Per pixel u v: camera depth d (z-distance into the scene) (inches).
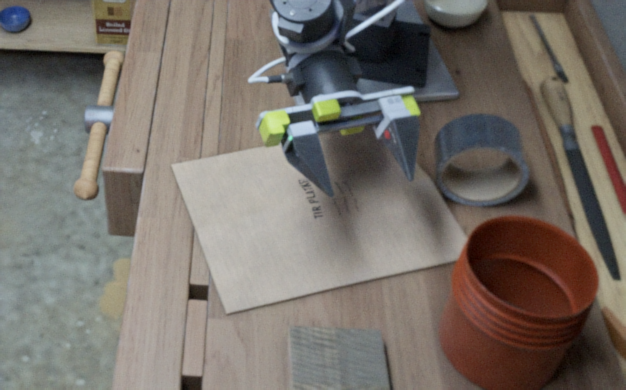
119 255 78.54
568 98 45.29
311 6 31.68
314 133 31.77
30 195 84.42
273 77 33.57
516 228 31.11
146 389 31.37
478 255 31.90
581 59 47.69
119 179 40.20
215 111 42.66
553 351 29.07
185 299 34.30
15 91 96.36
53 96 95.54
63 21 89.74
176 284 34.85
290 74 33.77
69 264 77.92
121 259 78.17
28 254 78.91
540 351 28.87
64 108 93.98
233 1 49.75
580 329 29.09
